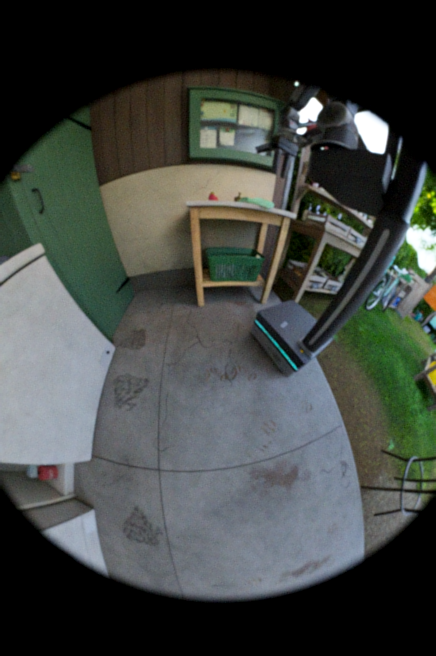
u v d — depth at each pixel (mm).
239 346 885
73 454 229
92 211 421
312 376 733
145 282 1264
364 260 217
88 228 449
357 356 840
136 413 558
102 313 738
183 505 280
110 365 727
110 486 262
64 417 271
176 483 354
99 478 269
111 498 216
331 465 357
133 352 813
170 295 1273
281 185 620
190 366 775
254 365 793
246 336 945
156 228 852
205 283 1015
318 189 536
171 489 330
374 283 221
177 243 1007
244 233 1002
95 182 311
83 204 325
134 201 611
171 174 514
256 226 948
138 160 349
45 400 207
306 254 1458
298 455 435
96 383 538
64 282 385
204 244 1058
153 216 761
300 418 566
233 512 266
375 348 892
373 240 165
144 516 200
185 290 1337
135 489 292
